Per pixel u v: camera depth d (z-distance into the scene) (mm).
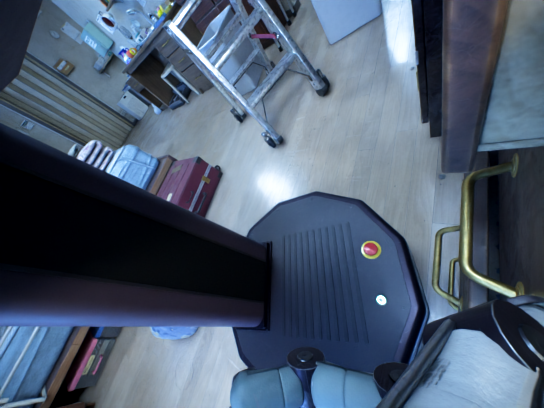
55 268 295
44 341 1302
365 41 1282
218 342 1012
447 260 642
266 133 1309
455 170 155
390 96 1010
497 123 124
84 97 4117
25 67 3552
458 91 104
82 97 4101
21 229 279
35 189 299
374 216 576
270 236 762
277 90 1663
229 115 2000
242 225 1254
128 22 2721
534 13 80
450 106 112
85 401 1462
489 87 100
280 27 1076
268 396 68
